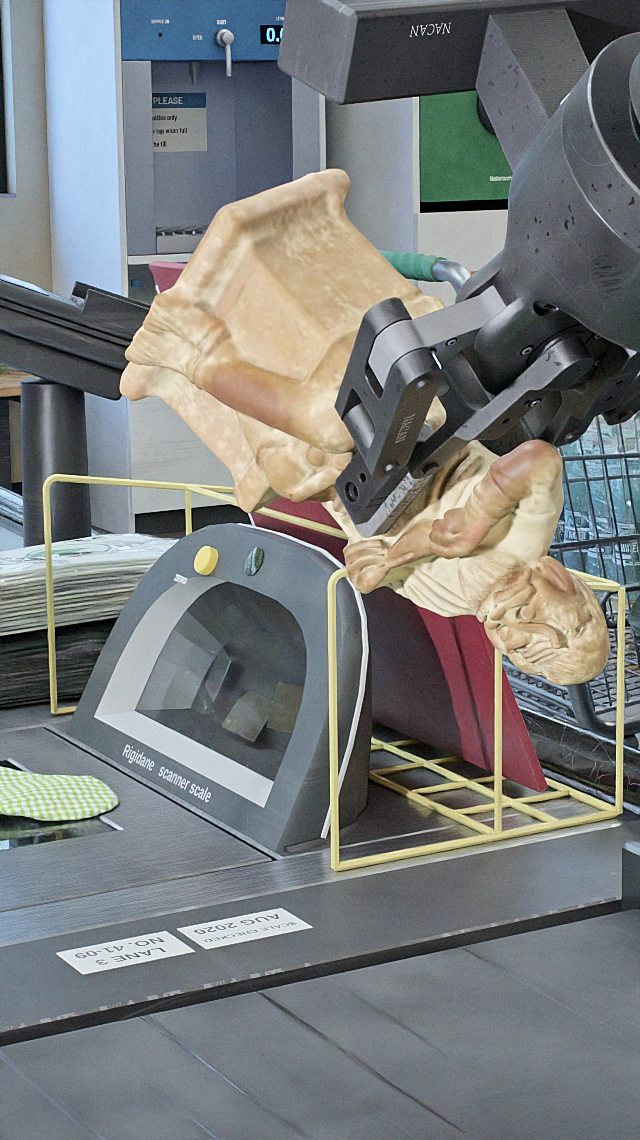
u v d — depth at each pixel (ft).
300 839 3.566
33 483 5.082
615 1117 2.600
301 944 3.159
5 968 3.086
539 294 2.001
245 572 3.918
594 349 2.153
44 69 22.312
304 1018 2.895
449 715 3.936
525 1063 2.750
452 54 2.085
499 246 22.033
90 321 4.955
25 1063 2.771
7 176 22.535
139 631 4.173
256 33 21.521
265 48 21.591
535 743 3.935
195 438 21.833
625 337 1.989
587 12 2.161
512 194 2.024
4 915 3.287
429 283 21.724
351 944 3.156
